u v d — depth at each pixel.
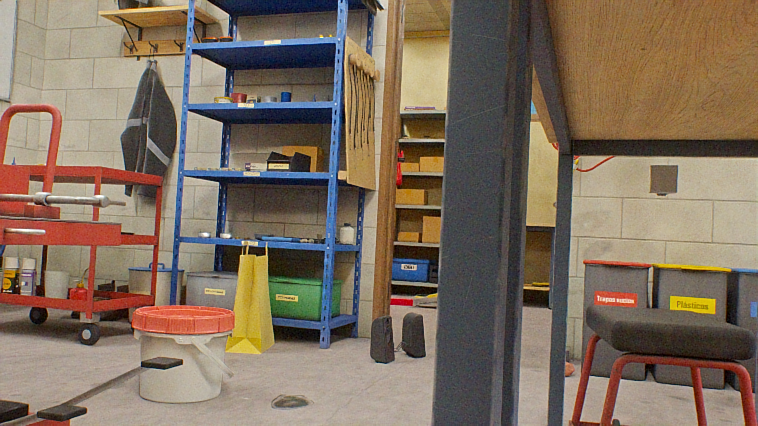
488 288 0.417
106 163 4.189
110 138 4.190
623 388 2.641
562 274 1.759
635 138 1.705
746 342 1.232
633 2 0.774
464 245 0.423
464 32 0.430
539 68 0.931
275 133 3.840
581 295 3.283
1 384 2.196
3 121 1.831
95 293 3.460
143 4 3.935
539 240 6.425
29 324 3.492
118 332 3.380
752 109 1.301
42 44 4.365
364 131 3.457
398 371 2.750
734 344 1.235
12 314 3.827
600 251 3.267
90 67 4.266
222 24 3.986
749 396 1.241
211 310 2.343
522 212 0.533
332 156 3.241
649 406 2.356
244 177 3.758
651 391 2.611
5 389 2.134
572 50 0.974
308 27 3.812
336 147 3.237
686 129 1.546
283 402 2.148
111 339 3.164
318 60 3.723
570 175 1.766
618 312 1.446
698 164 3.154
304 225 3.755
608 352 2.843
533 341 3.815
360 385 2.454
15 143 4.191
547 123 1.560
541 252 6.413
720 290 2.725
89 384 2.258
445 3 6.050
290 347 3.196
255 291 3.019
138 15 3.919
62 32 4.350
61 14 4.360
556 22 0.856
